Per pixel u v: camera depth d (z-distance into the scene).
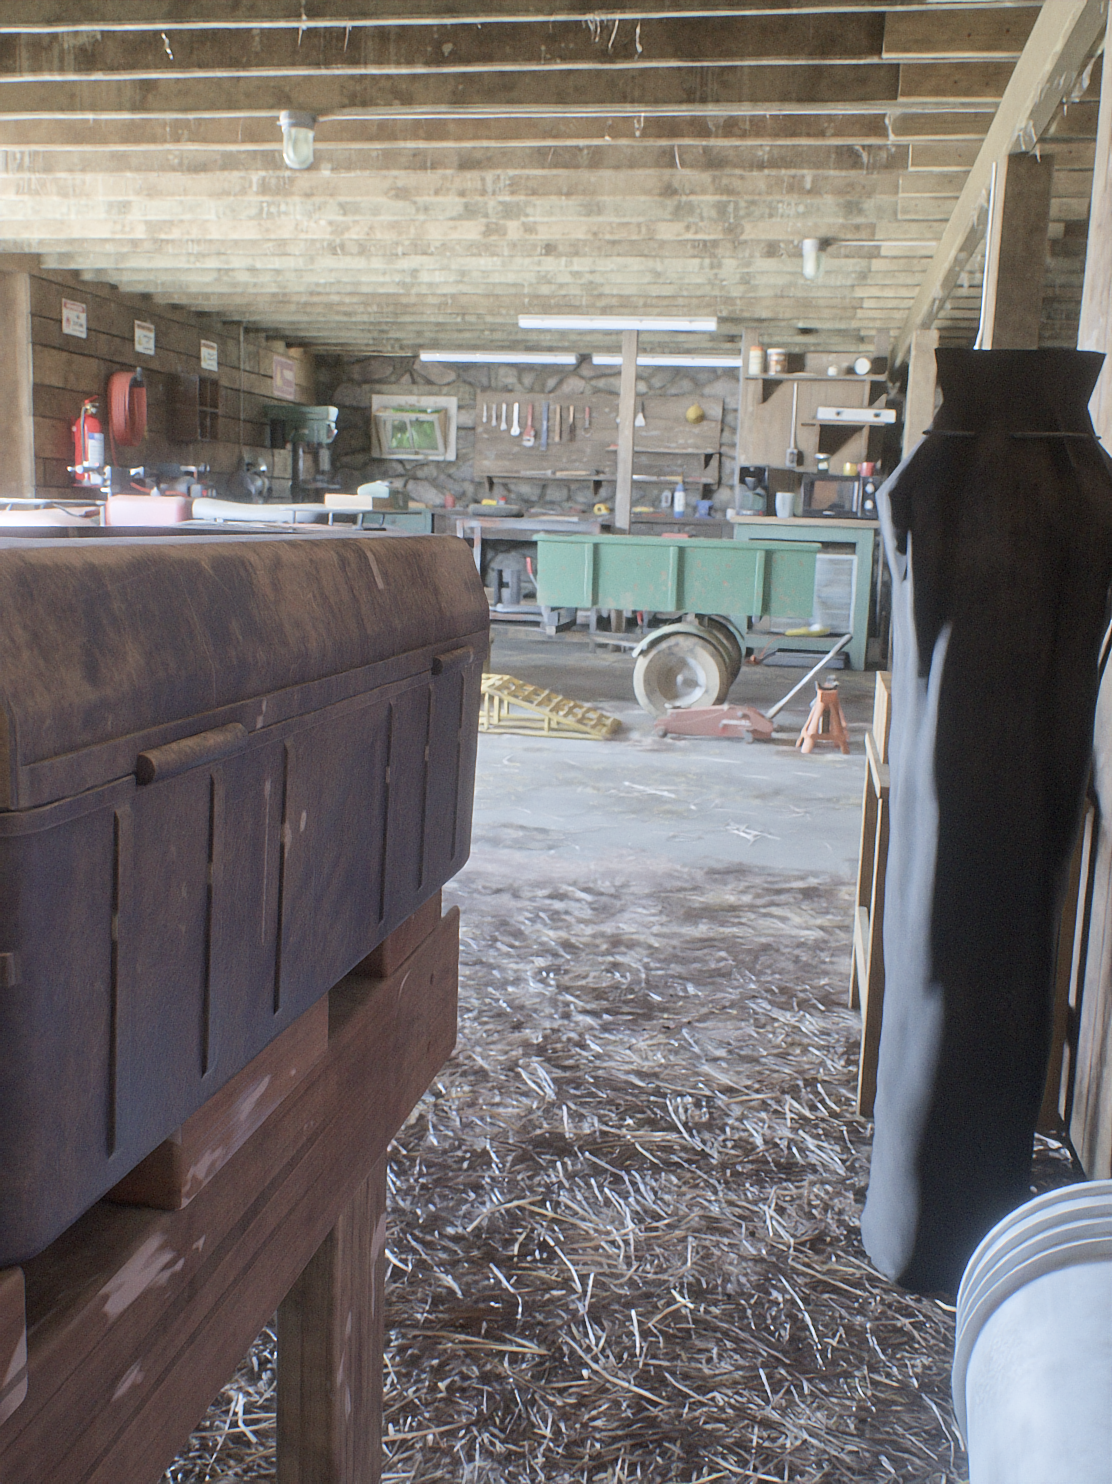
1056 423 1.621
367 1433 0.833
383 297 8.431
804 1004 2.632
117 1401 0.420
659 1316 1.577
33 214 6.238
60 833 0.335
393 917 0.616
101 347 8.228
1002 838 1.557
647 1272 1.680
